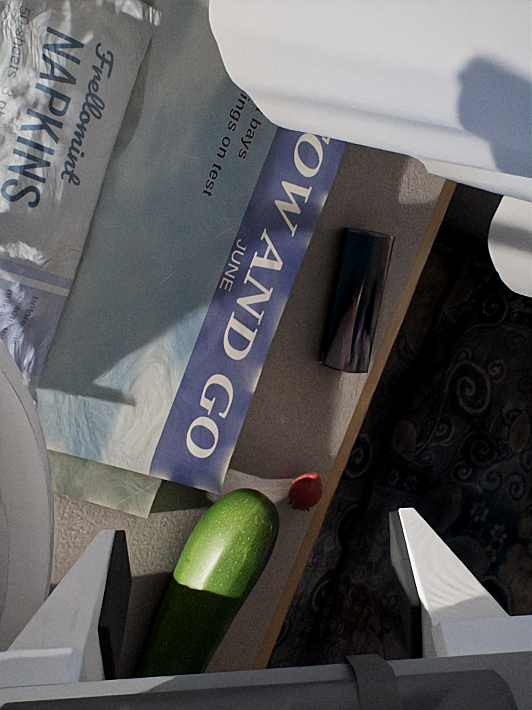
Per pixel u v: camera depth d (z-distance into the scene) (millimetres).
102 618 206
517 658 164
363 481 1261
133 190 633
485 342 1211
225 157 672
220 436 722
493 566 1129
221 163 671
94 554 222
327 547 1247
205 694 139
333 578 1254
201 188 666
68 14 569
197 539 712
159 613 725
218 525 707
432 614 192
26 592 234
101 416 658
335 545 1256
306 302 759
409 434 1242
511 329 1195
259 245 707
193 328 687
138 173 633
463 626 182
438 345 1251
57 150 575
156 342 671
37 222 577
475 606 194
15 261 576
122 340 654
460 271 1267
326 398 796
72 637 193
